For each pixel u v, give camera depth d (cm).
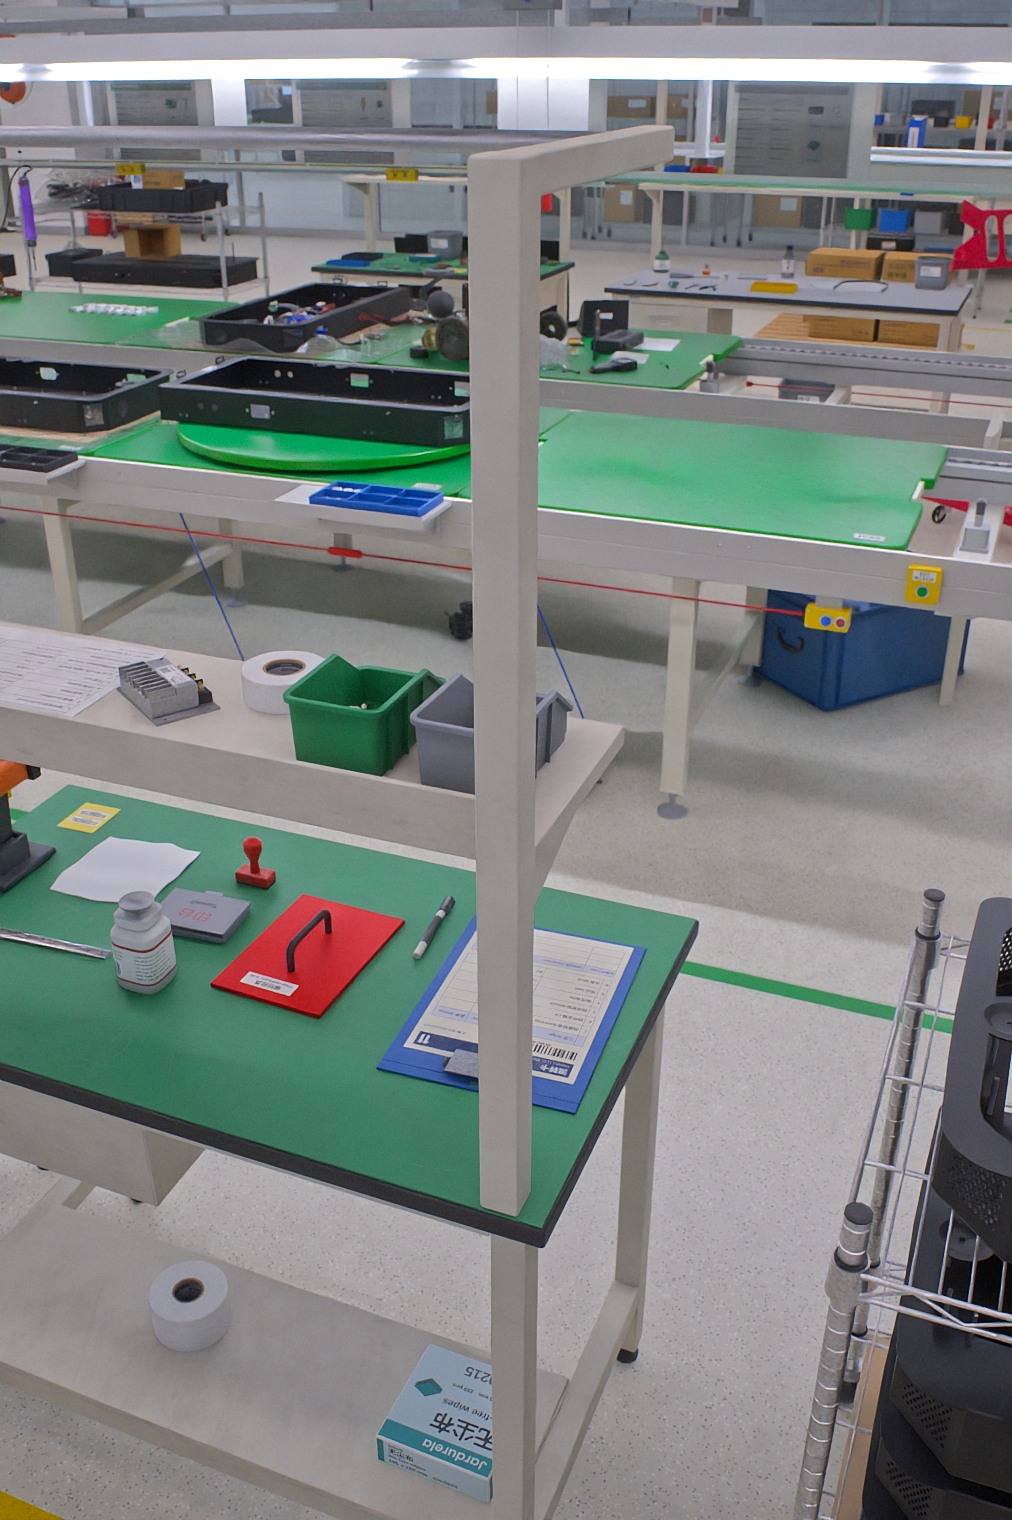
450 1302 224.9
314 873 190.9
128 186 751.7
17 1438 202.4
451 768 125.8
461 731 122.8
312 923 172.4
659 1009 166.6
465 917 181.3
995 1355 147.0
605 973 169.6
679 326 644.0
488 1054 126.7
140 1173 161.9
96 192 727.2
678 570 330.6
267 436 382.7
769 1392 209.1
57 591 411.9
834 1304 123.8
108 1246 210.7
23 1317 198.7
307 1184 248.5
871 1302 121.5
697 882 336.3
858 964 306.2
